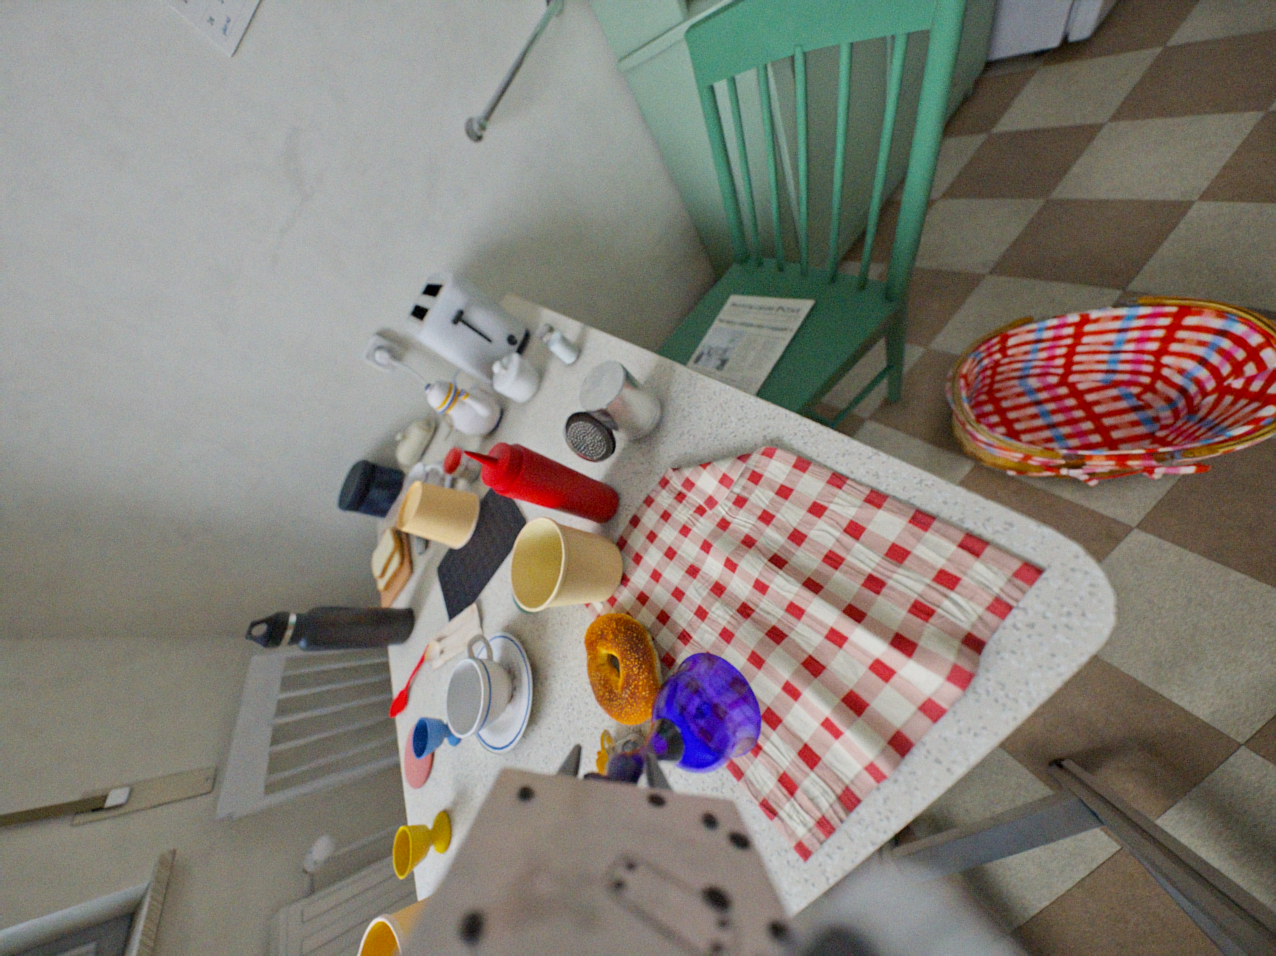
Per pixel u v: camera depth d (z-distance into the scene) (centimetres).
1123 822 37.4
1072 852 49.7
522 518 52.8
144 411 66.5
